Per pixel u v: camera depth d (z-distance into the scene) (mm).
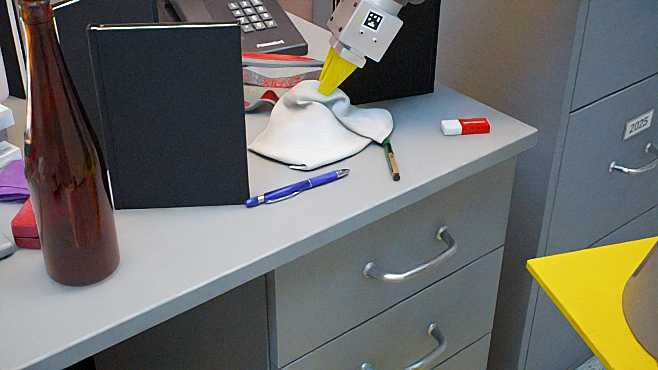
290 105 1069
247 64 1116
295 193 964
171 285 827
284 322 969
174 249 877
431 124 1116
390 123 1089
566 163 1355
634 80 1382
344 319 1042
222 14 1323
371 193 971
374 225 1000
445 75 1453
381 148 1061
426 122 1121
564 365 1700
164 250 876
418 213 1047
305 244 903
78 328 773
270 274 931
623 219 1584
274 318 961
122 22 960
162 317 813
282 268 927
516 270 1477
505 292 1520
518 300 1499
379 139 1057
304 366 1030
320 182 981
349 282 1016
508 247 1473
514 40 1304
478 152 1053
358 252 1002
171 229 908
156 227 911
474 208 1125
